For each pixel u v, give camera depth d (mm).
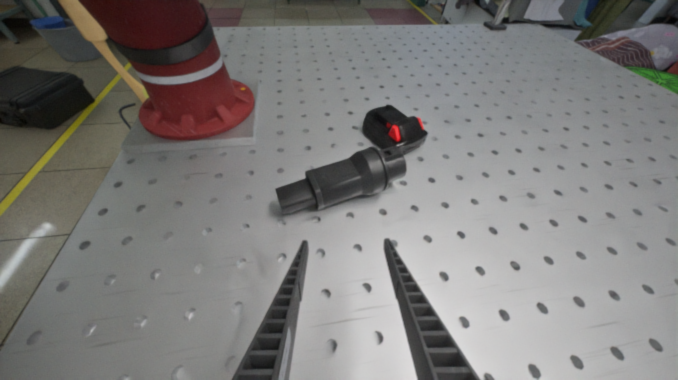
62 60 2159
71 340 239
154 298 266
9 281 964
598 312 273
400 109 522
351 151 430
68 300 261
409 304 137
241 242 312
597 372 238
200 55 362
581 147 461
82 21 874
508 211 359
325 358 237
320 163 408
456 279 291
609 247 328
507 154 440
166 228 320
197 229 321
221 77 411
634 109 557
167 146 405
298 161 409
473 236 330
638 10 3986
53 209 1181
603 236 337
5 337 847
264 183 376
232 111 447
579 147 461
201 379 223
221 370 228
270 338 122
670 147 471
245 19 3018
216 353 236
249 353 114
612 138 483
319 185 311
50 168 1348
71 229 1117
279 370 109
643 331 262
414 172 403
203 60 369
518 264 307
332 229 328
